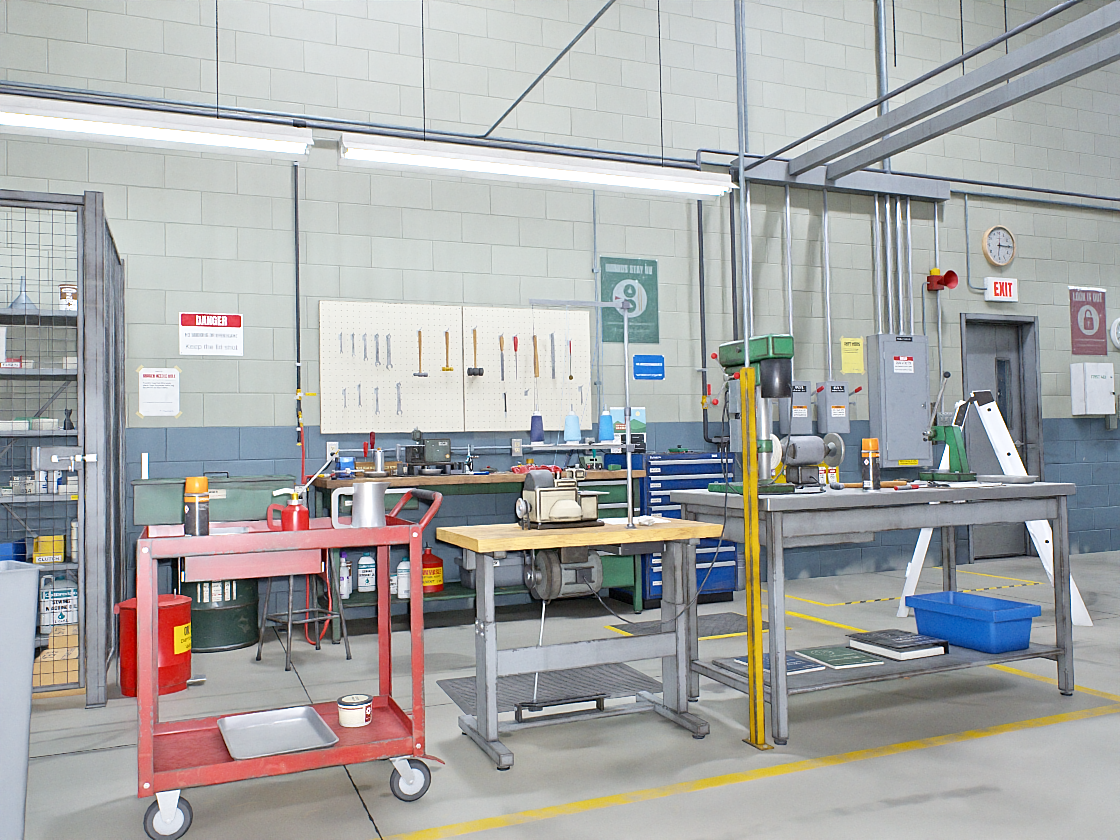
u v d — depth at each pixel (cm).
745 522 321.8
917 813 257.6
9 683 240.3
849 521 334.5
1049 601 586.3
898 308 746.9
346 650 464.4
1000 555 806.1
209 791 286.1
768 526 322.4
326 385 573.3
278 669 446.1
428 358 598.7
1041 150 822.8
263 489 496.3
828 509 335.8
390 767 304.3
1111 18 456.6
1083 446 828.4
